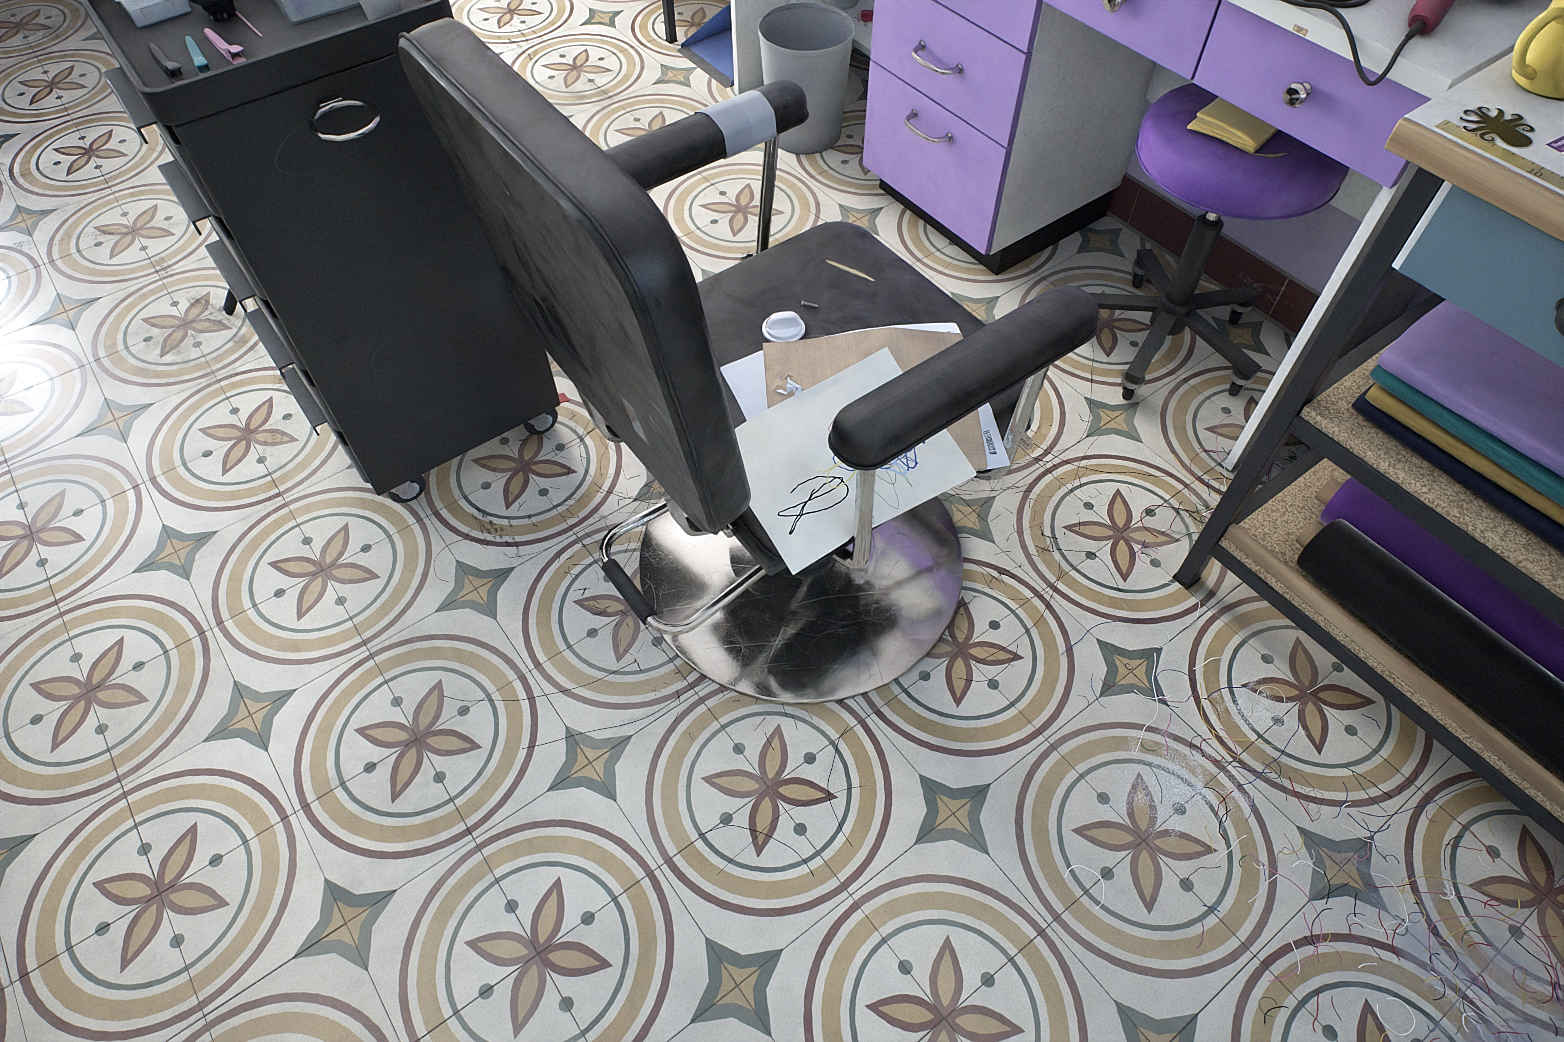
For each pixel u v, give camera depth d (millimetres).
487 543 1770
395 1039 1296
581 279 866
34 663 1630
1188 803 1481
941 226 2271
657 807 1481
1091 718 1564
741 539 1294
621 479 1857
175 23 1256
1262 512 1606
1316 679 1603
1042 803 1482
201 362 2047
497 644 1648
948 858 1434
